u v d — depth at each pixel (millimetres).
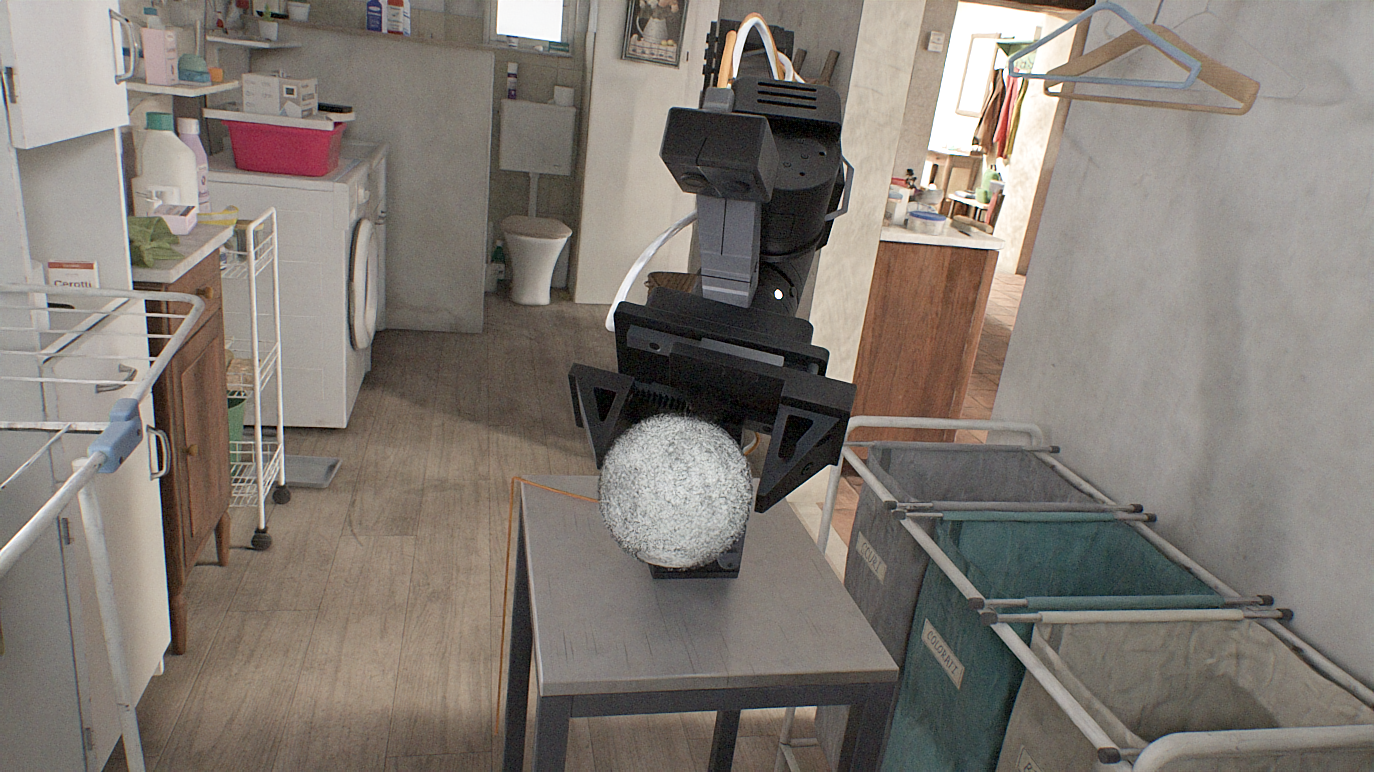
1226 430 1249
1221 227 1273
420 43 3857
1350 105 1096
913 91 6817
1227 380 1251
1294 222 1162
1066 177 1607
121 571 1602
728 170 369
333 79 3835
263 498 2365
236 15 3520
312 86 2918
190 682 1892
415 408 3386
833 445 423
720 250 427
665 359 455
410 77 3892
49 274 1531
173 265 1699
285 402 3035
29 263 1265
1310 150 1145
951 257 2974
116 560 1577
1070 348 1575
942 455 1550
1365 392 1061
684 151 370
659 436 394
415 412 3350
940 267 2979
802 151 438
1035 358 1669
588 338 4465
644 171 4928
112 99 1479
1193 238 1321
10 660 1446
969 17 9281
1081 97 1341
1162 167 1386
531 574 949
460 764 1763
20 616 1424
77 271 1544
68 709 1494
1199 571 1240
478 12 4858
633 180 4926
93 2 1396
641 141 4866
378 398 3435
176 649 1958
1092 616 1073
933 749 1257
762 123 364
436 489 2806
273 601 2181
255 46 3255
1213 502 1265
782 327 436
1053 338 1621
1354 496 1069
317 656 2012
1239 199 1246
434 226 4126
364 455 2969
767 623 914
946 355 3099
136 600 1682
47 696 1479
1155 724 1165
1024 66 8268
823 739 1624
